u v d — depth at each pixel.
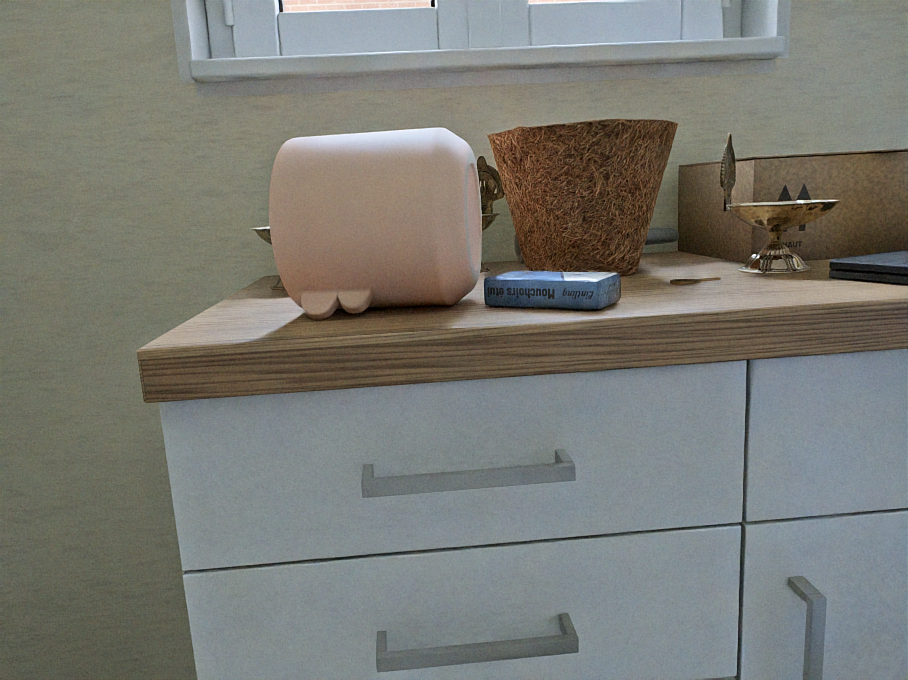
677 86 0.994
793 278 0.675
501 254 1.020
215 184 0.970
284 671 0.583
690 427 0.570
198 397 0.508
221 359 0.504
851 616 0.616
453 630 0.588
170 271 0.988
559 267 0.747
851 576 0.609
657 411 0.565
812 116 1.017
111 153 0.952
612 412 0.562
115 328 0.998
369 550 0.568
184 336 0.539
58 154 0.947
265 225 0.986
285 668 0.583
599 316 0.529
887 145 1.034
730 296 0.589
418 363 0.516
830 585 0.609
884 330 0.540
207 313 0.653
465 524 0.571
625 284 0.697
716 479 0.580
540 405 0.556
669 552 0.590
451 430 0.554
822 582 0.607
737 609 0.606
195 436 0.539
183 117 0.950
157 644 1.097
